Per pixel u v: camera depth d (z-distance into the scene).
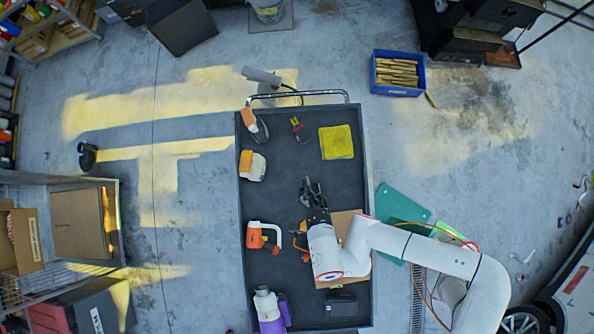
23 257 0.865
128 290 1.800
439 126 1.931
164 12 1.488
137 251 1.854
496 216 1.876
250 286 0.997
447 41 1.576
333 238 0.709
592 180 1.896
